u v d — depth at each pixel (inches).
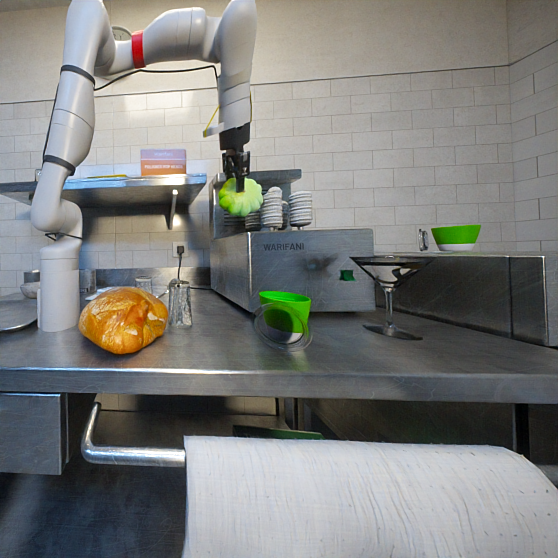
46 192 14.37
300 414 32.10
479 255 14.00
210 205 28.50
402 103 33.28
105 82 36.64
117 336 11.02
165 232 35.68
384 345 11.74
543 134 29.59
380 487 6.64
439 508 6.34
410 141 33.14
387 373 9.15
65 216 15.55
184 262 35.41
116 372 9.90
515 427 12.74
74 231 17.11
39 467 10.19
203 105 35.43
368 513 6.41
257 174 24.99
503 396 8.76
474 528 6.18
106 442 28.70
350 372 9.28
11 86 37.84
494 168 32.28
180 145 35.64
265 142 34.68
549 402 8.64
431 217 32.83
